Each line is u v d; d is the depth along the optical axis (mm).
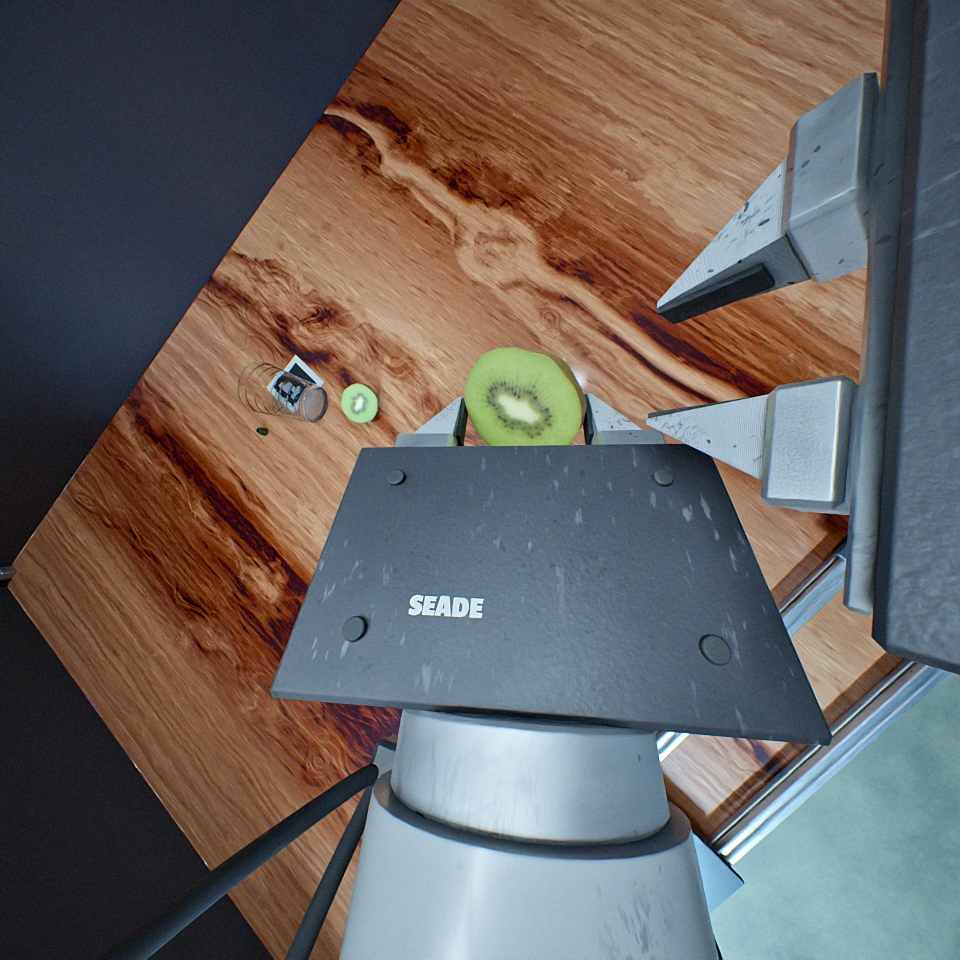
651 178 424
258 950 487
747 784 384
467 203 470
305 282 516
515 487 101
